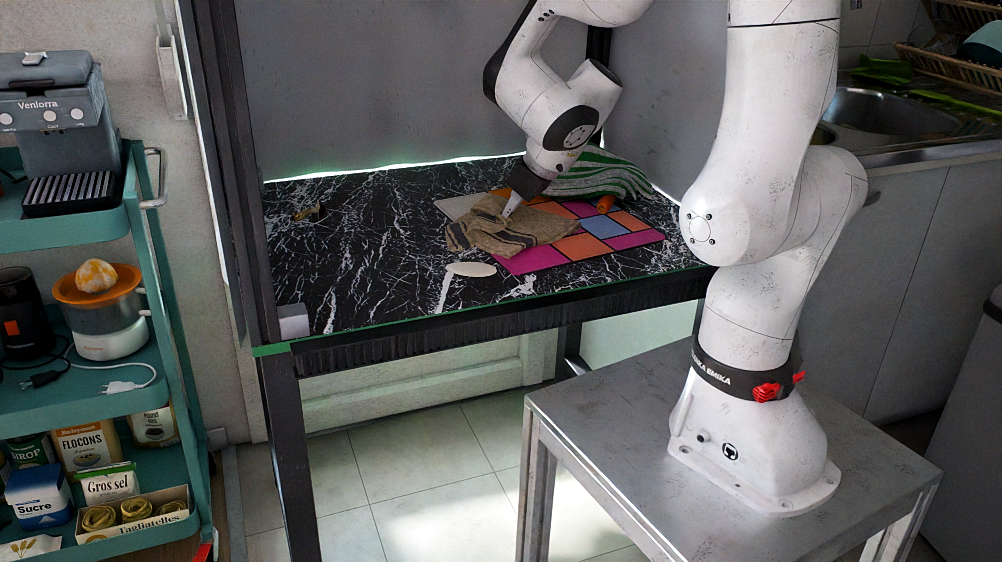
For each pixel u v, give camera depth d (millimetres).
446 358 2089
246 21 1363
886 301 1762
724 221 735
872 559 1012
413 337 1059
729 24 759
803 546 819
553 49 1632
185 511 1530
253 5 1357
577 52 1656
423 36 1502
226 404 1901
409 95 1555
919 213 1653
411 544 1698
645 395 1047
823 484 891
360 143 1558
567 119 1062
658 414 1011
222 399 1889
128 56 1448
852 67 2136
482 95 1613
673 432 958
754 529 838
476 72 1587
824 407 1036
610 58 1661
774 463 853
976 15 1879
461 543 1705
